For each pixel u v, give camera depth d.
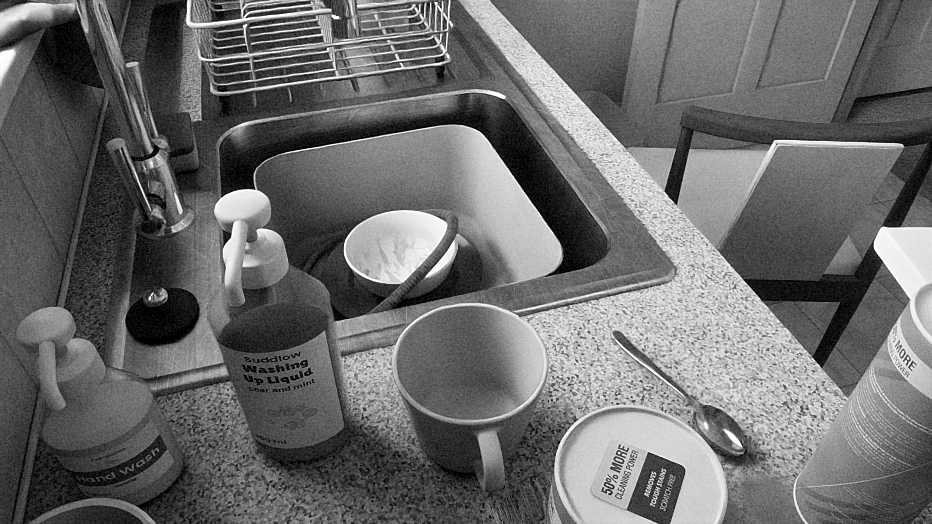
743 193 1.450
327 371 0.410
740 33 2.149
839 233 1.178
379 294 0.768
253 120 0.807
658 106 2.228
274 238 0.362
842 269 1.314
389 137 0.844
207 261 0.611
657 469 0.258
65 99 0.696
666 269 0.602
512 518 0.428
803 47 2.264
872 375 0.352
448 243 0.760
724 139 2.417
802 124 1.037
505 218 0.811
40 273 0.546
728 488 0.443
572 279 0.594
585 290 0.581
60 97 0.681
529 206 0.737
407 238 0.851
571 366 0.523
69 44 0.644
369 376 0.515
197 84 0.886
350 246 0.798
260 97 0.864
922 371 0.314
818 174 1.063
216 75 0.858
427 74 0.914
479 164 0.867
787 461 0.458
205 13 0.944
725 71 2.232
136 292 0.580
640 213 0.672
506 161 0.887
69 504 0.325
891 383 0.334
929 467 0.339
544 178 0.773
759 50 2.200
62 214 0.624
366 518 0.428
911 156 2.441
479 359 0.486
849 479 0.377
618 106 2.387
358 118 0.843
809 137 1.020
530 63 0.933
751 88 2.298
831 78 2.379
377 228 0.836
